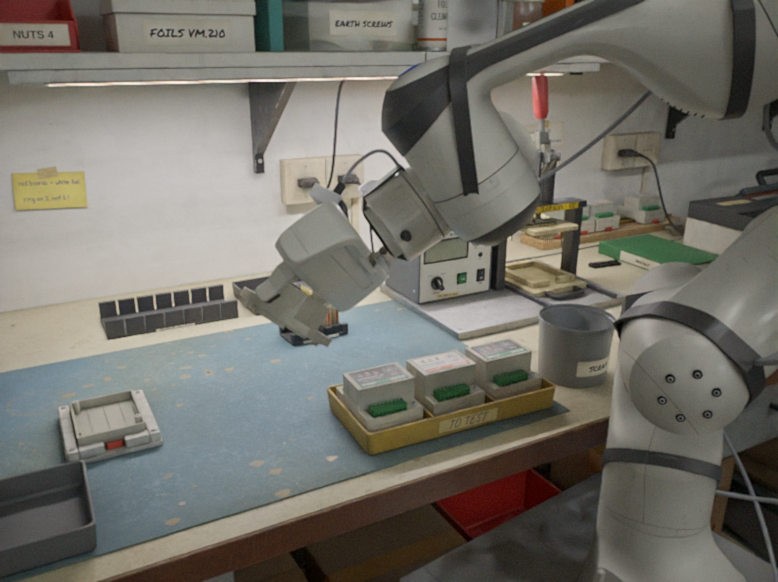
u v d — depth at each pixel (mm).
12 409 859
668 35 535
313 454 766
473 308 1158
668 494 672
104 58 889
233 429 815
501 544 884
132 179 1216
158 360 993
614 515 717
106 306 1133
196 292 1197
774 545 1949
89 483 714
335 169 1362
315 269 690
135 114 1187
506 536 898
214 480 720
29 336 1078
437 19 1188
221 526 654
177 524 654
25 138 1119
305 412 853
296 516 668
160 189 1244
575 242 1295
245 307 1199
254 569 1299
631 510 697
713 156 1928
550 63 579
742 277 586
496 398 844
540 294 1207
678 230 1636
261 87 1197
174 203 1263
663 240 1520
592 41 557
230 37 1009
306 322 743
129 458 758
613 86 1678
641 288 700
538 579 826
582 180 1722
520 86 1549
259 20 1077
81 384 922
